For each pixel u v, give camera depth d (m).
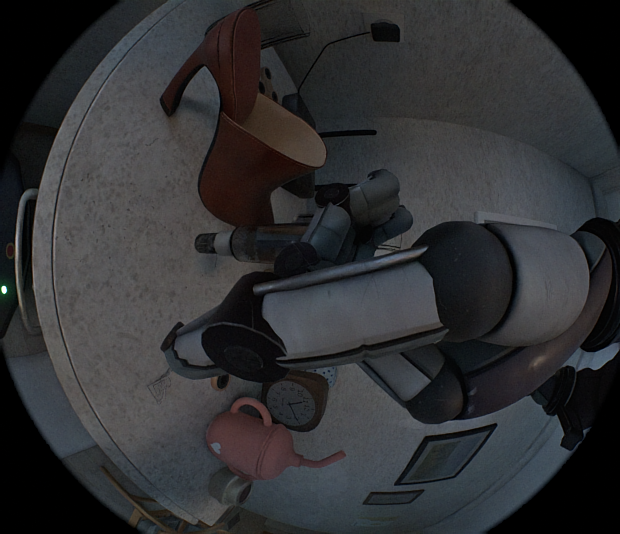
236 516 0.780
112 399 0.059
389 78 0.345
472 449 0.389
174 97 0.085
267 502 0.758
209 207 0.159
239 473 0.125
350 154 0.563
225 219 0.179
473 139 0.439
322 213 0.069
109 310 0.076
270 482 0.710
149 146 0.094
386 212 0.086
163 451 0.078
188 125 0.123
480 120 0.382
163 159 0.110
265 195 0.172
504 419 0.368
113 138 0.063
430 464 0.446
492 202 0.437
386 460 0.522
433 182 0.495
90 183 0.057
